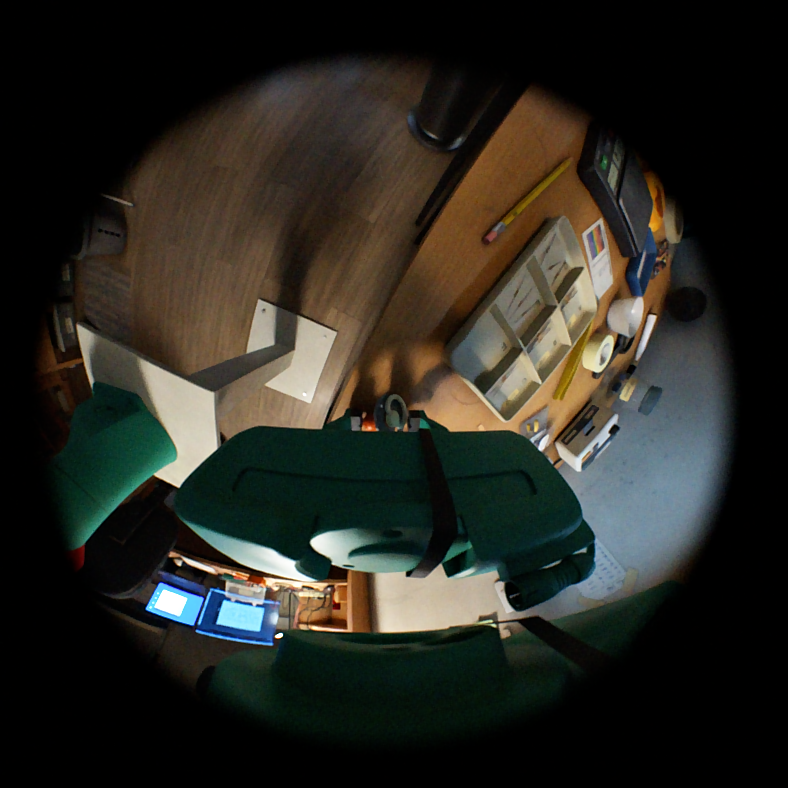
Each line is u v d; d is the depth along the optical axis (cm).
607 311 13.0
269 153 31.8
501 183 7.1
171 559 60.9
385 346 13.0
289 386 87.4
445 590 40.6
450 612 34.4
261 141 27.5
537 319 12.4
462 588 36.8
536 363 15.0
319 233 55.9
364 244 61.1
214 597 57.9
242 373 40.9
